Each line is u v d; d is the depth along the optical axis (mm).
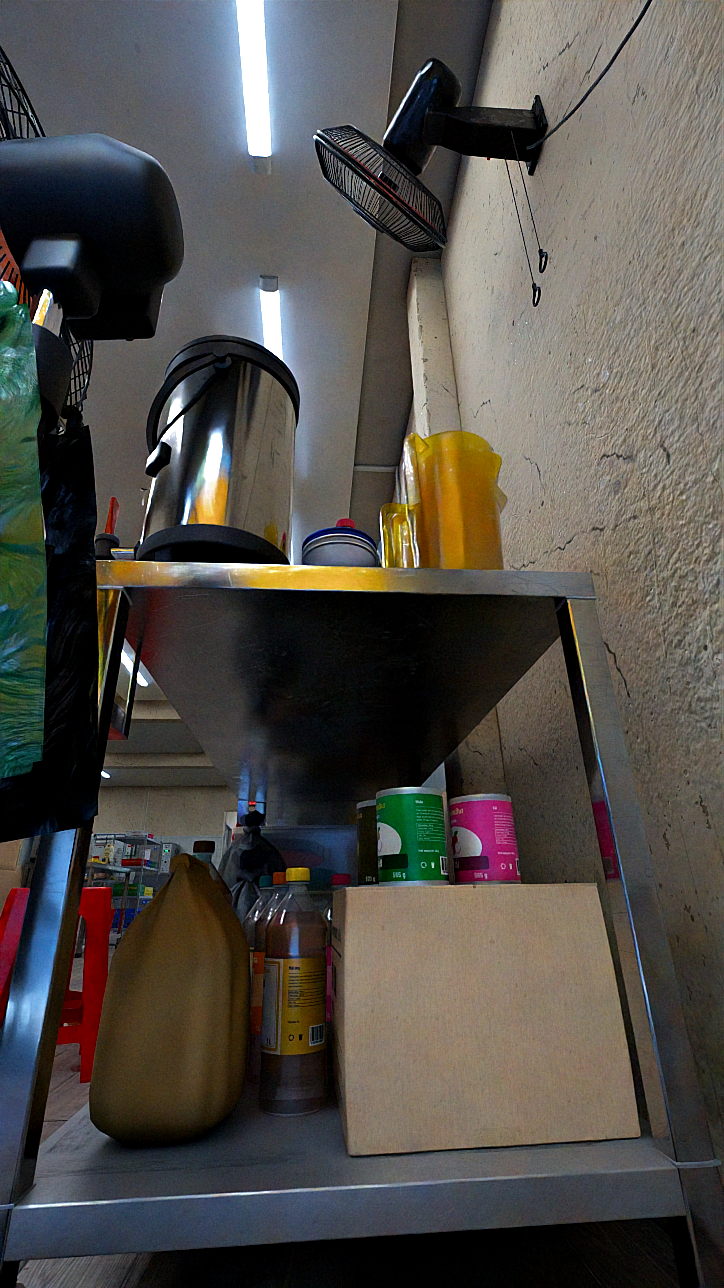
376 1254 697
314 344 2656
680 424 794
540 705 1271
